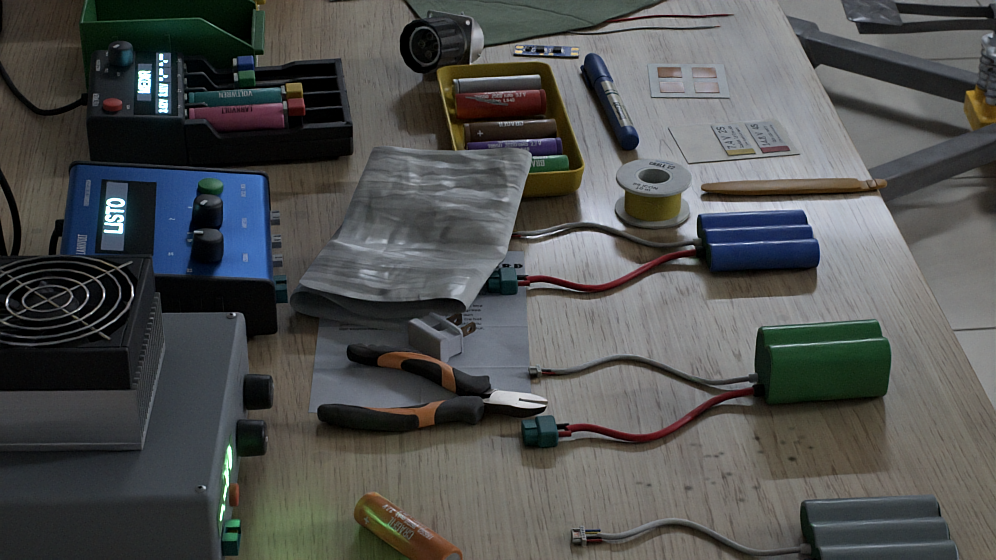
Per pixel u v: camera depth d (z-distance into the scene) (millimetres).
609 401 1123
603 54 1524
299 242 1276
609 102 1422
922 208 3164
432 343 1149
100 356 948
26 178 1350
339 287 1188
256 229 1208
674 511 1037
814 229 1292
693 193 1333
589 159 1375
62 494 947
